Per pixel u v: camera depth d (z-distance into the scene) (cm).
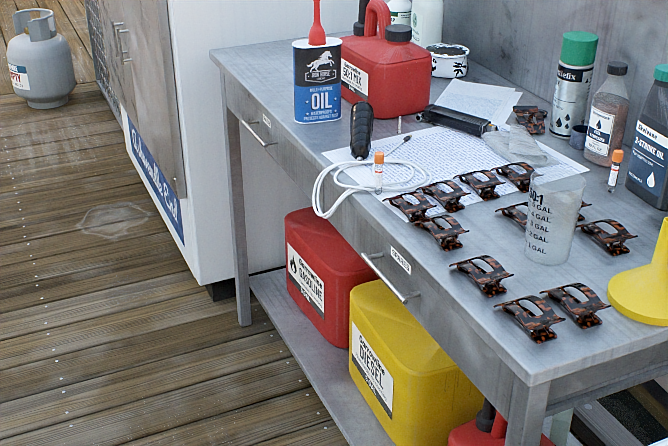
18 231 302.3
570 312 111.0
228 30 218.5
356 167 150.9
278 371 234.0
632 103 155.8
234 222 232.8
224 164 236.9
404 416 180.0
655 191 136.6
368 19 174.6
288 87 187.3
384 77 165.7
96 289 269.7
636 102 154.8
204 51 218.4
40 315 257.1
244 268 241.7
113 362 237.4
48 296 266.2
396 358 176.3
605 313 111.9
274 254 259.6
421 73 169.3
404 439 183.2
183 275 276.8
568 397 117.4
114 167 349.0
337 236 216.9
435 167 150.9
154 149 259.1
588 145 152.5
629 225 132.7
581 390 118.0
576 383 116.6
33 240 296.8
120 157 357.6
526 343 106.1
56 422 216.5
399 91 168.6
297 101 166.9
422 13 196.7
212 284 259.8
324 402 200.9
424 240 128.5
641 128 137.2
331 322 215.0
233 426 215.0
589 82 157.0
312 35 161.1
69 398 224.1
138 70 255.9
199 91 223.1
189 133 227.7
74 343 245.0
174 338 247.1
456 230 126.9
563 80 157.0
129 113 291.4
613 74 143.8
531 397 106.7
